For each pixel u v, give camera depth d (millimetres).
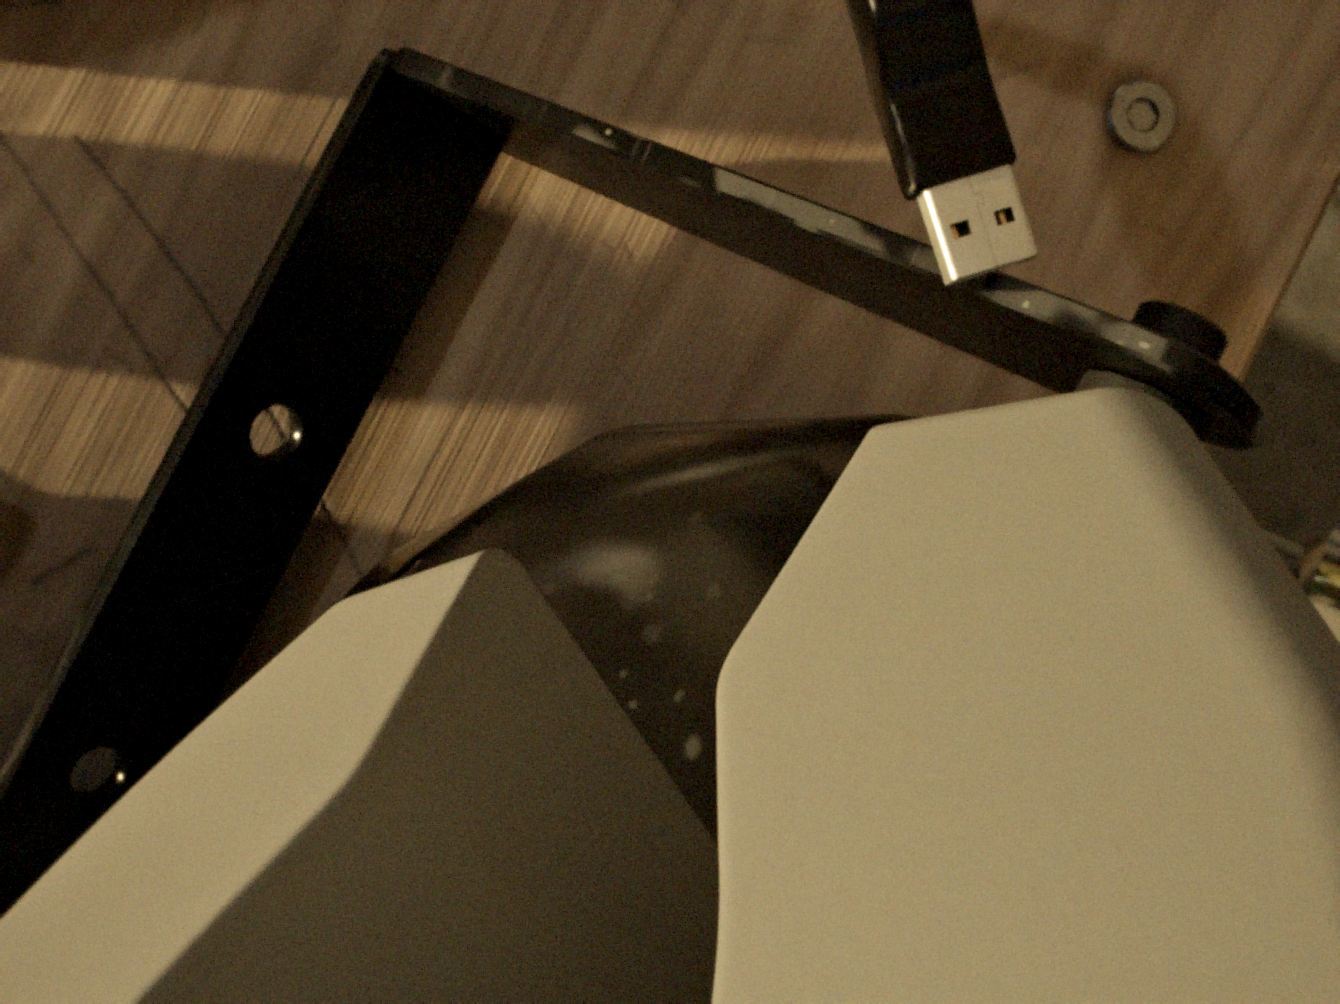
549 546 194
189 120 285
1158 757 61
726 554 181
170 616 267
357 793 86
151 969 78
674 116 296
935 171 216
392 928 88
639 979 108
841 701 73
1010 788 63
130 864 89
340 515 289
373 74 264
